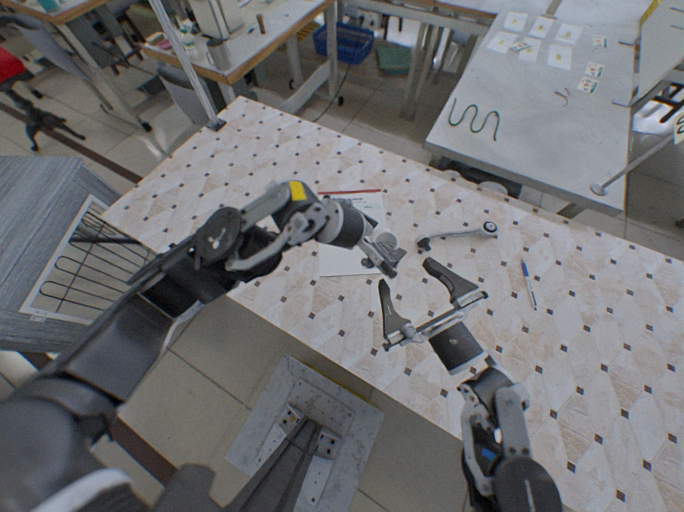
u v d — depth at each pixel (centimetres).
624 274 69.6
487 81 99.8
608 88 96.7
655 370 58.9
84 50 156.6
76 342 22.7
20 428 16.1
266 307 66.8
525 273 69.2
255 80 140.5
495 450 28.9
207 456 109.6
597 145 83.1
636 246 73.4
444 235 73.7
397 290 68.4
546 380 58.3
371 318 65.1
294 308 66.6
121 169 186.3
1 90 157.2
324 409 76.0
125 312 26.6
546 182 76.4
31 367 126.6
